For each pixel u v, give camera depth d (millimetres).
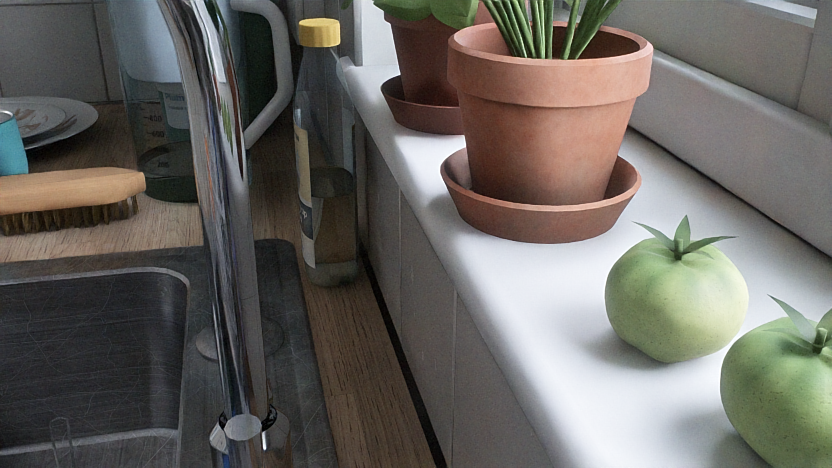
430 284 495
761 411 234
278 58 820
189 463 499
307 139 649
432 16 508
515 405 347
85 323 743
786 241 396
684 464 250
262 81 1056
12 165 844
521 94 357
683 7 510
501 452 375
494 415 381
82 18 1184
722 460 252
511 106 366
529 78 353
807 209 385
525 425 336
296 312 662
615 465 250
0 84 1199
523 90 356
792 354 241
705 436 262
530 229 386
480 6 505
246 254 363
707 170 466
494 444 386
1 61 1184
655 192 454
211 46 321
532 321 327
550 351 307
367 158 703
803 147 384
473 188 423
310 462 500
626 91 364
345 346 624
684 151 488
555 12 668
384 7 491
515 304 339
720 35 473
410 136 544
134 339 760
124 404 782
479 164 400
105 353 758
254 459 325
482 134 387
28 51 1187
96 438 786
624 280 294
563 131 368
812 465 232
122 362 766
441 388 492
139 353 766
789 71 417
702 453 255
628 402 278
